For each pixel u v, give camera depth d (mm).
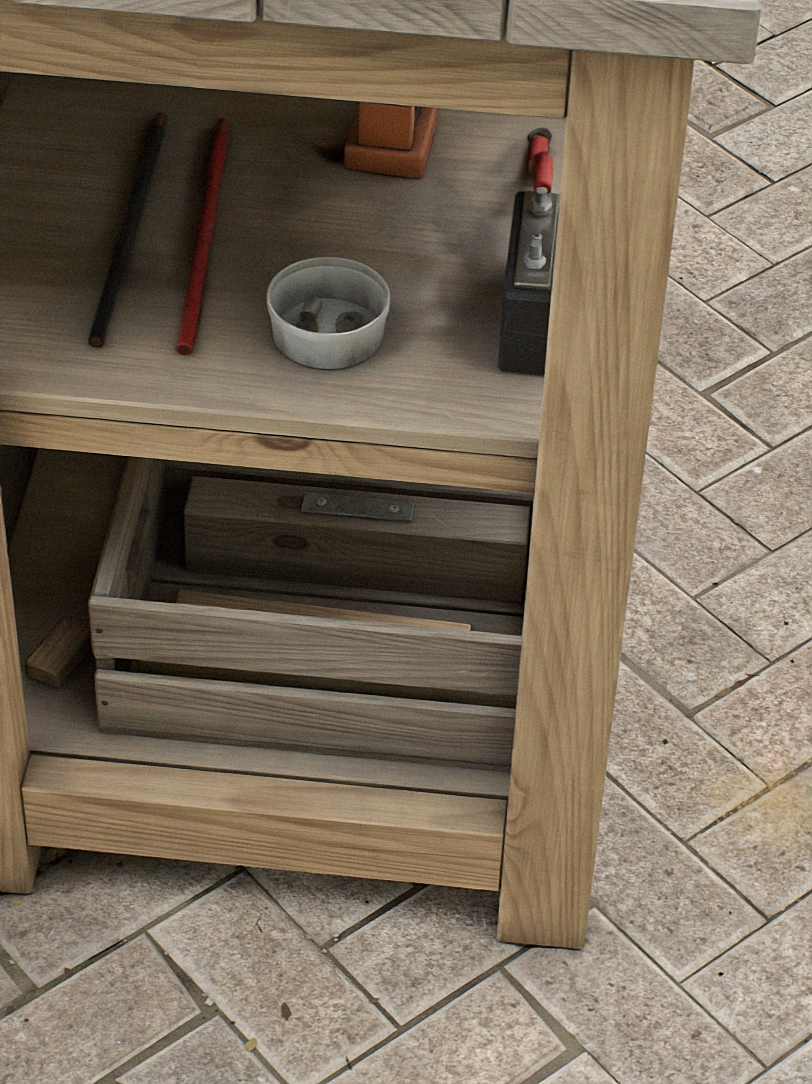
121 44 1527
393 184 1964
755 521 2442
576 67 1502
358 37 1507
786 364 2604
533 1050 2016
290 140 2000
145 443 1805
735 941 2102
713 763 2228
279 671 1983
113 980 2049
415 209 1943
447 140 2006
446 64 1514
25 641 2125
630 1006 2048
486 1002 2046
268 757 2046
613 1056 2015
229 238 1912
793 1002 2055
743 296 2679
